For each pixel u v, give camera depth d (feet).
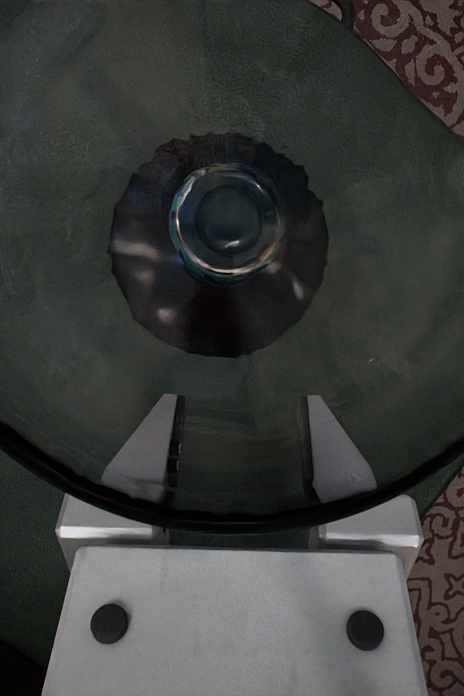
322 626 0.320
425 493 1.032
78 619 0.321
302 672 0.303
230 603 0.329
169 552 0.351
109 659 0.306
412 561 0.401
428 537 2.484
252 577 0.340
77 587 0.334
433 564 2.499
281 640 0.314
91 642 0.312
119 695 0.294
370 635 0.311
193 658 0.307
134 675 0.301
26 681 1.874
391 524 0.392
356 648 0.312
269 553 0.351
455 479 2.461
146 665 0.304
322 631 0.318
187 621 0.321
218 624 0.320
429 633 2.535
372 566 0.346
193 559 0.348
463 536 2.492
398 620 0.323
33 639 1.020
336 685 0.298
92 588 0.334
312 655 0.309
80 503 0.401
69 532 0.387
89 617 0.322
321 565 0.346
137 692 0.295
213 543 1.000
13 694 1.877
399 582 0.339
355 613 0.319
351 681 0.300
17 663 1.866
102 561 0.346
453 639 2.544
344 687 0.298
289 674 0.302
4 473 0.967
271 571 0.343
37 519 0.980
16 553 0.990
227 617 0.323
